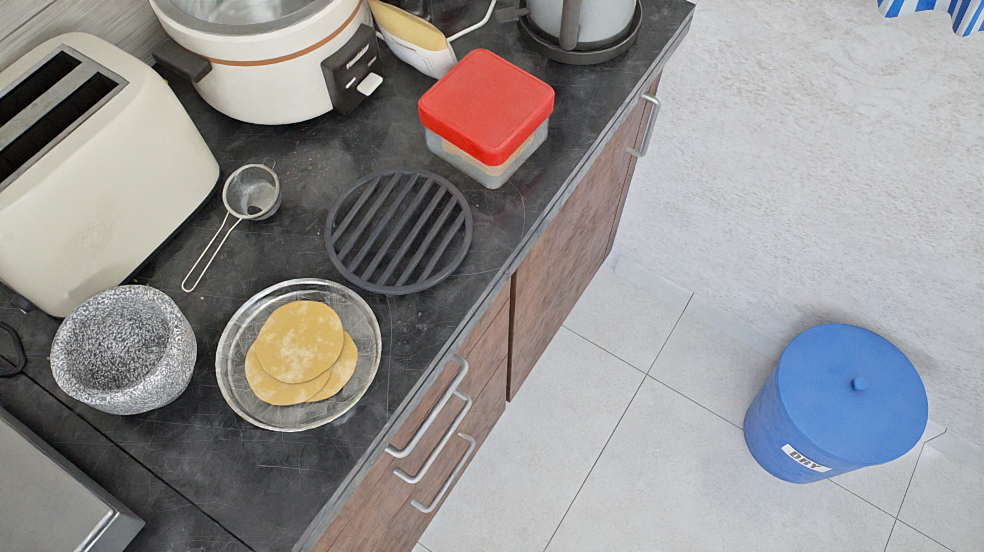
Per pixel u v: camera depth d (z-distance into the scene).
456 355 0.910
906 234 1.185
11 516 0.624
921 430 1.294
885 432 1.284
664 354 1.701
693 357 1.697
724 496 1.544
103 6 0.898
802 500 1.540
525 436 1.607
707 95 1.198
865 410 1.299
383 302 0.831
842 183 1.179
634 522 1.519
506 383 1.402
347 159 0.930
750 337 1.671
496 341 1.135
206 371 0.791
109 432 0.759
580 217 1.222
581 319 1.744
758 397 1.505
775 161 1.225
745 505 1.535
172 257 0.860
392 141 0.944
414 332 0.813
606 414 1.631
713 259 1.540
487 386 1.252
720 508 1.532
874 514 1.526
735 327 1.674
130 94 0.733
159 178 0.798
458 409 1.142
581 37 0.978
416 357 0.799
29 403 0.774
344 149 0.938
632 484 1.557
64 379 0.688
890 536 1.505
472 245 0.868
